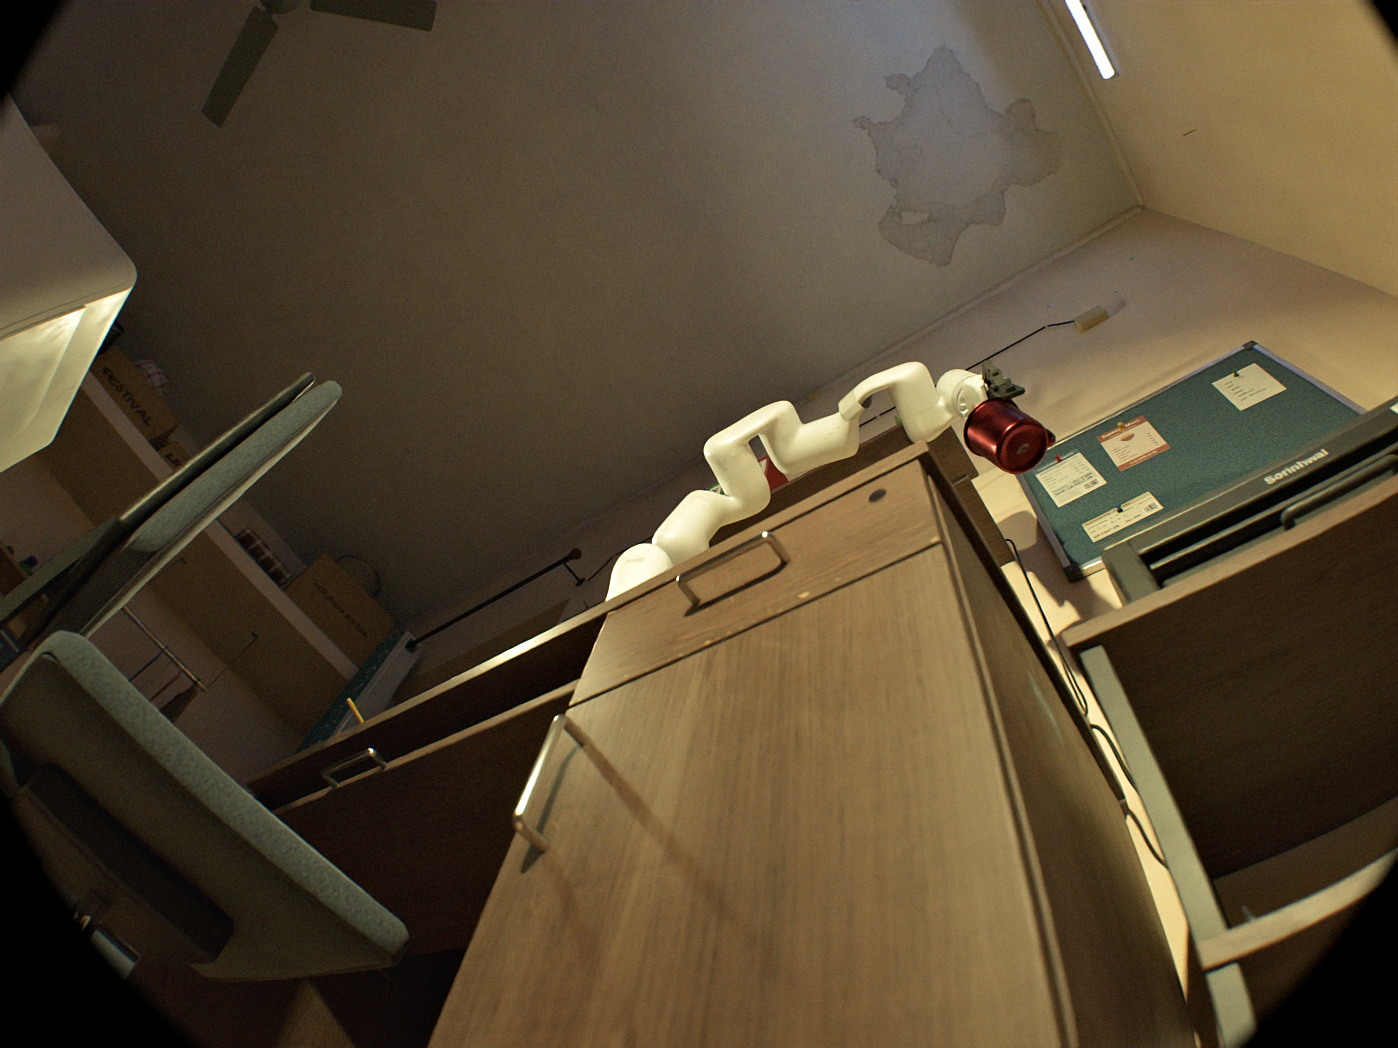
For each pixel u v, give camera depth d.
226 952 0.630
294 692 3.039
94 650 0.491
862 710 0.413
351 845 0.887
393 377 3.075
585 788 0.514
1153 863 0.713
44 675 0.470
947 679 0.392
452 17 2.387
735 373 2.840
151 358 3.228
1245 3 1.126
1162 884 0.688
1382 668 0.507
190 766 0.512
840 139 2.404
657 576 0.754
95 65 2.600
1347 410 1.021
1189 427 1.247
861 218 2.510
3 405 0.720
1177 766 0.580
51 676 0.467
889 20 2.216
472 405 3.080
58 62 2.604
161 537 0.598
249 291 2.987
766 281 2.659
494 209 2.682
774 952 0.311
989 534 1.266
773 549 0.610
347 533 3.519
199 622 2.941
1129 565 0.616
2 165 0.691
